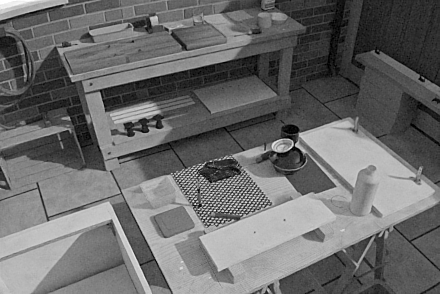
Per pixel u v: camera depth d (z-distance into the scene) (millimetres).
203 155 3030
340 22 3519
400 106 3135
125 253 1584
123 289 1769
